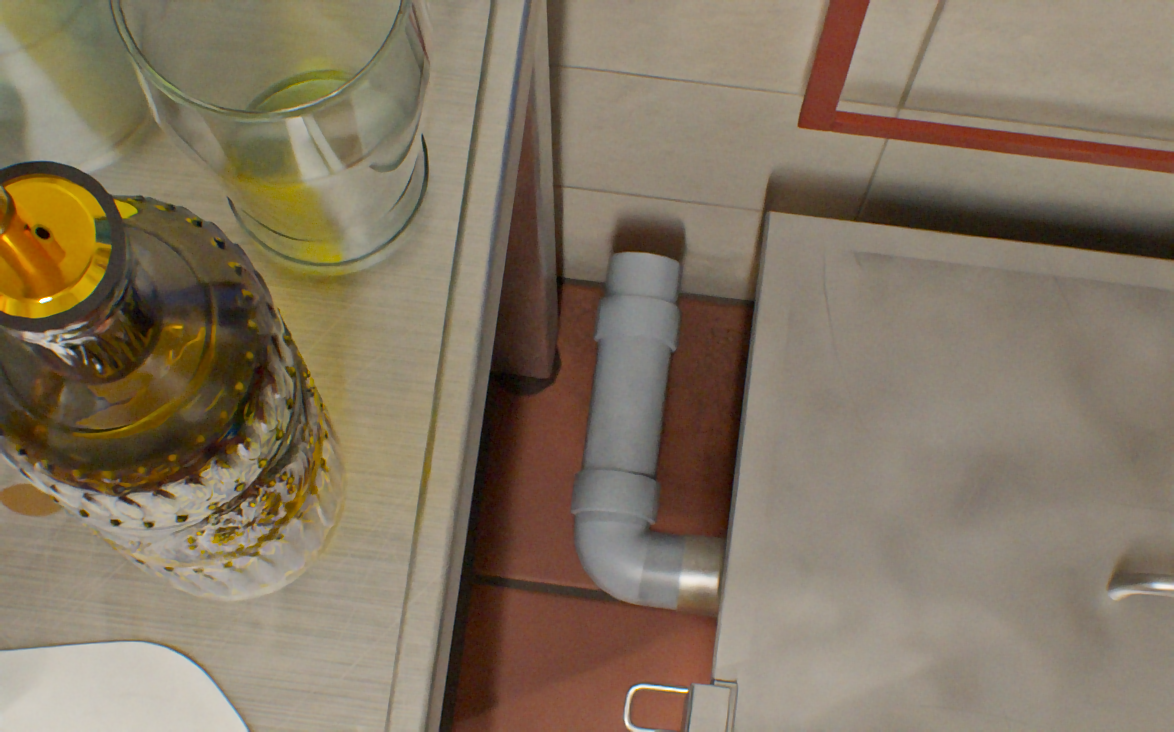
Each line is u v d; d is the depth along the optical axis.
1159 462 1.213
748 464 1.212
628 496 1.321
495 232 0.692
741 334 1.575
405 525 0.680
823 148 1.263
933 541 1.204
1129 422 1.217
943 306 1.229
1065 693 1.189
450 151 0.702
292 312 0.692
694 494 1.553
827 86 1.071
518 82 0.702
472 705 1.525
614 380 1.338
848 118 1.114
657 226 1.442
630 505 1.321
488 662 1.531
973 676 1.190
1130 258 1.235
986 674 1.191
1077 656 1.193
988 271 1.233
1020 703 1.188
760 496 1.209
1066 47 1.085
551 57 1.182
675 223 1.431
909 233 1.237
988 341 1.226
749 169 1.313
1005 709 1.187
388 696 0.670
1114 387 1.221
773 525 1.206
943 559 1.202
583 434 1.562
